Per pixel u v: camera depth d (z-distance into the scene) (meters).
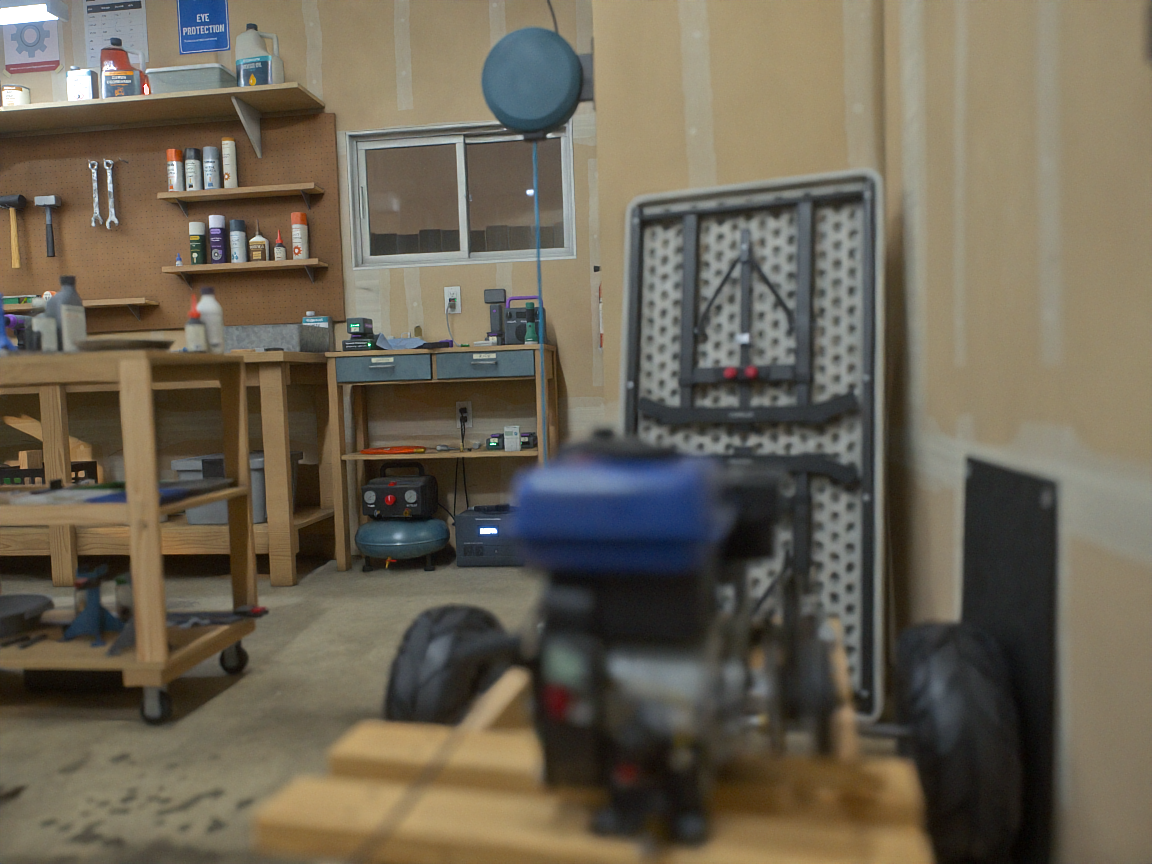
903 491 2.097
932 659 1.301
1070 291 1.168
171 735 1.954
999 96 1.407
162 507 1.985
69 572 3.514
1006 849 1.263
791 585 1.008
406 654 1.483
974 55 1.520
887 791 0.891
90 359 1.938
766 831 0.821
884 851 0.780
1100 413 1.092
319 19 3.843
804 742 1.804
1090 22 1.092
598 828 0.816
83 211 4.023
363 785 0.944
